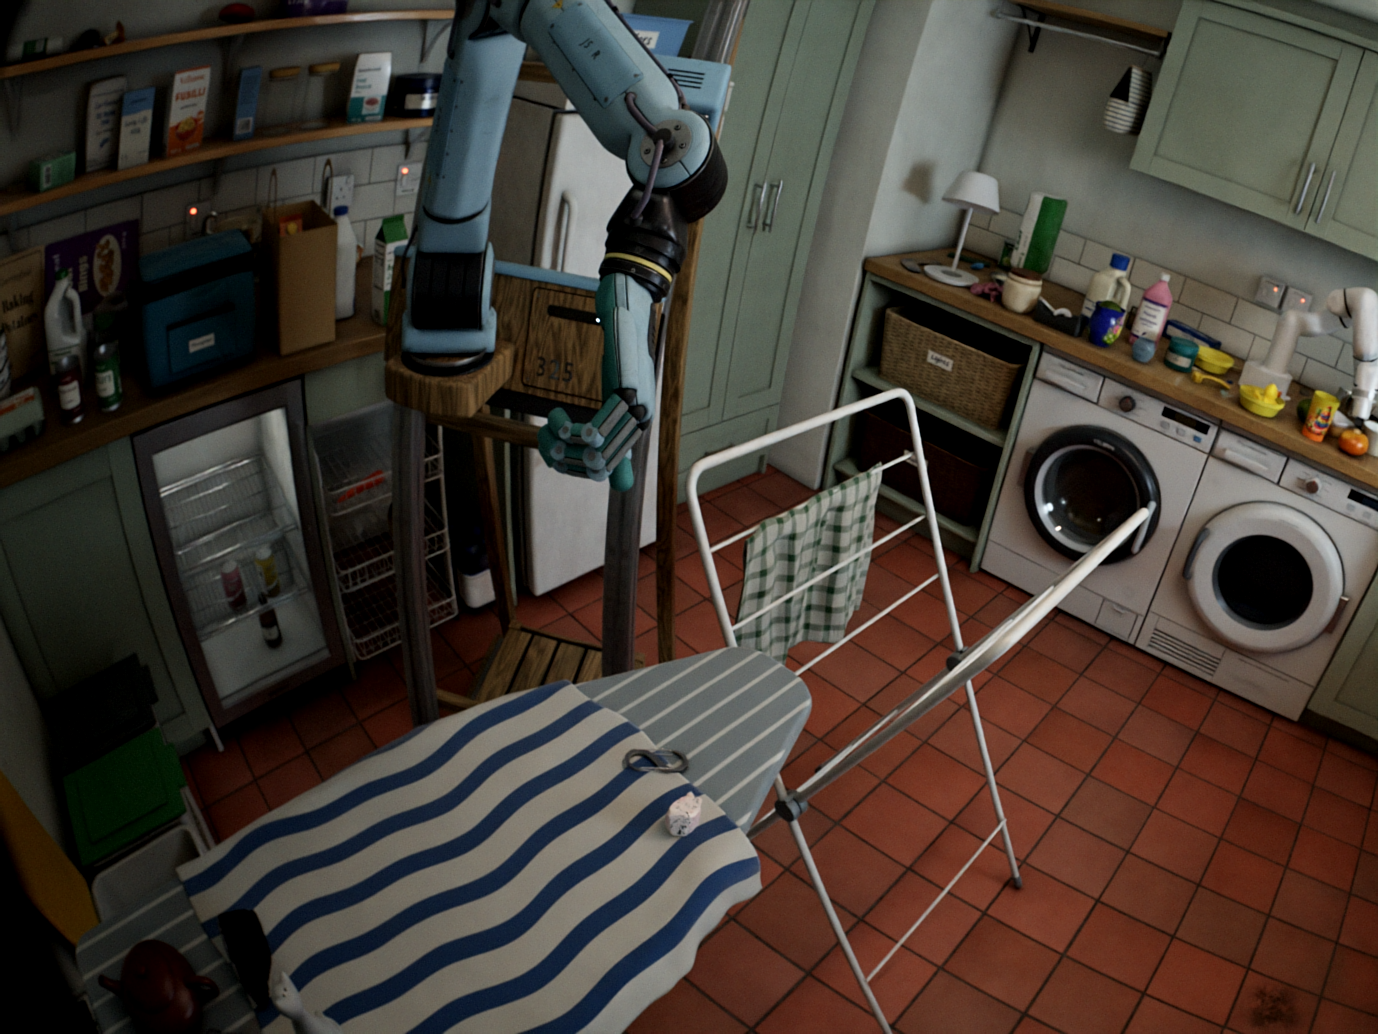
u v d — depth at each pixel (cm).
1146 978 167.1
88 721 48.3
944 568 166.1
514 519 199.2
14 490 38.4
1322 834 226.5
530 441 113.1
